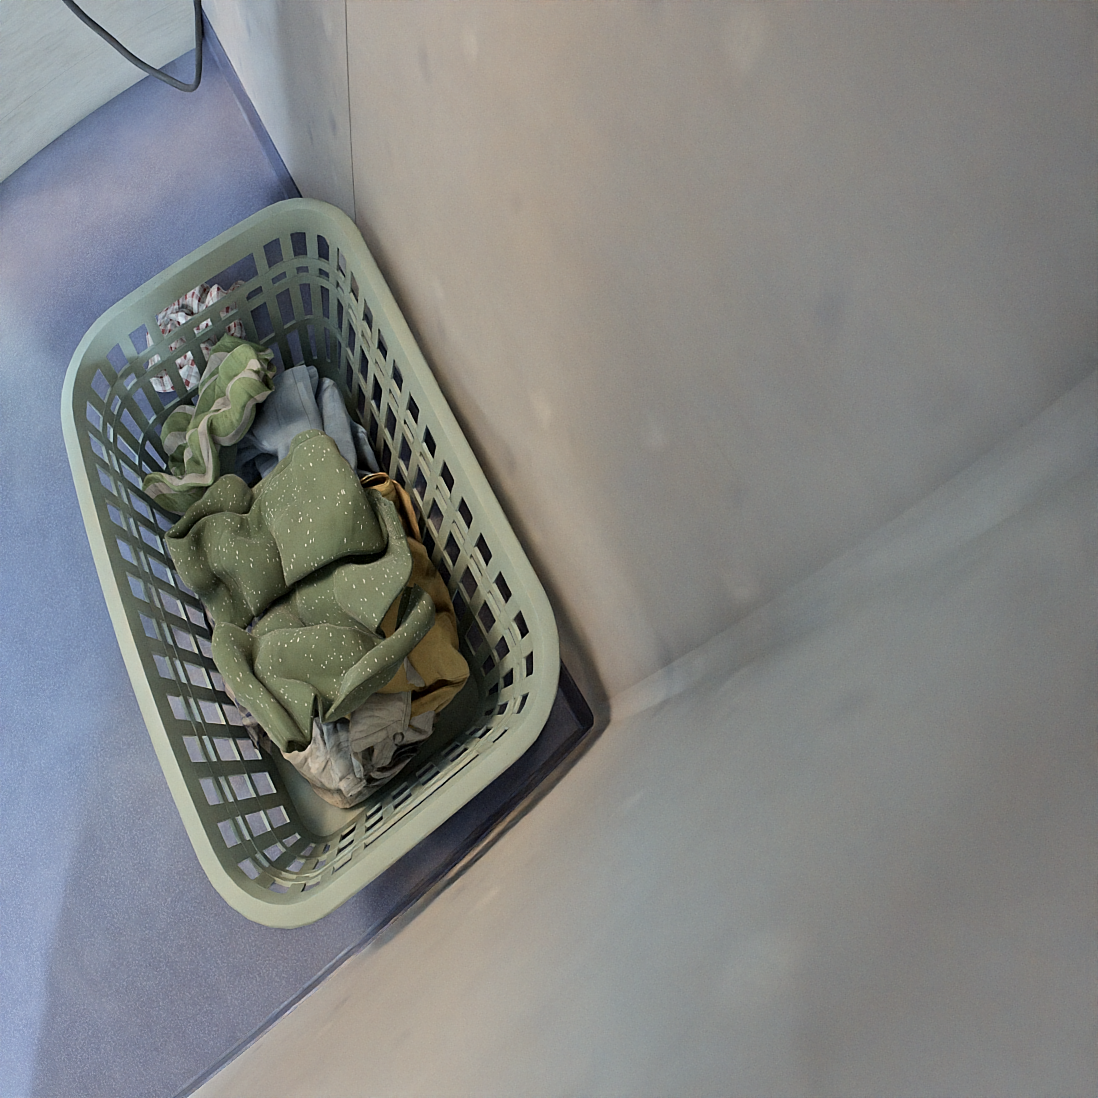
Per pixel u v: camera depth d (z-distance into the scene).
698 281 0.284
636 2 0.230
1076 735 0.082
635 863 0.231
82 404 0.509
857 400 0.236
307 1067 0.311
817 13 0.170
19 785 0.578
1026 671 0.110
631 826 0.278
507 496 0.635
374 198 0.581
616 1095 0.113
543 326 0.425
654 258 0.302
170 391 0.755
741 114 0.218
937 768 0.117
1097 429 0.145
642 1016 0.133
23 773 0.583
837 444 0.256
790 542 0.310
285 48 0.607
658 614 0.471
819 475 0.273
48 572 0.654
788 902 0.127
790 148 0.208
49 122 0.779
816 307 0.233
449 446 0.568
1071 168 0.125
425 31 0.368
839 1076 0.074
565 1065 0.138
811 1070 0.080
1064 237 0.136
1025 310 0.157
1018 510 0.174
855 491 0.258
